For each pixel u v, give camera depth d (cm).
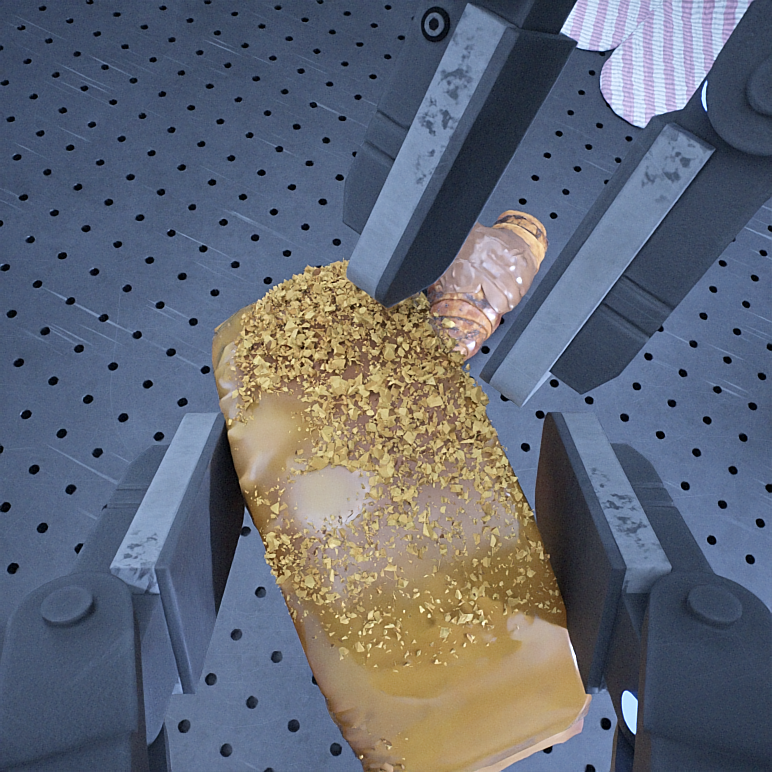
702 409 45.7
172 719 35.7
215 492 9.9
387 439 9.8
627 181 7.1
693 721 6.0
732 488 43.7
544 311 8.0
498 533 9.5
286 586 9.5
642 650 7.0
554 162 52.7
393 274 8.8
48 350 42.9
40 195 47.2
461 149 7.8
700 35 59.2
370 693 9.5
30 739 5.9
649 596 7.3
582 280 7.7
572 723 10.8
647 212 7.1
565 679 10.0
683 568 8.3
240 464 10.0
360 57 55.0
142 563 7.9
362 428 9.8
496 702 9.9
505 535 9.5
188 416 10.6
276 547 9.5
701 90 6.8
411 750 9.9
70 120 49.9
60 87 51.0
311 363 10.4
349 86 53.7
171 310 44.8
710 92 6.3
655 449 44.2
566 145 53.4
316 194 49.4
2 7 53.4
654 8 59.6
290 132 51.4
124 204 47.6
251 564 39.1
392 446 9.7
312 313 11.0
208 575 9.5
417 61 8.1
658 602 7.2
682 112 6.9
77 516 39.2
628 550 8.0
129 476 10.0
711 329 48.2
